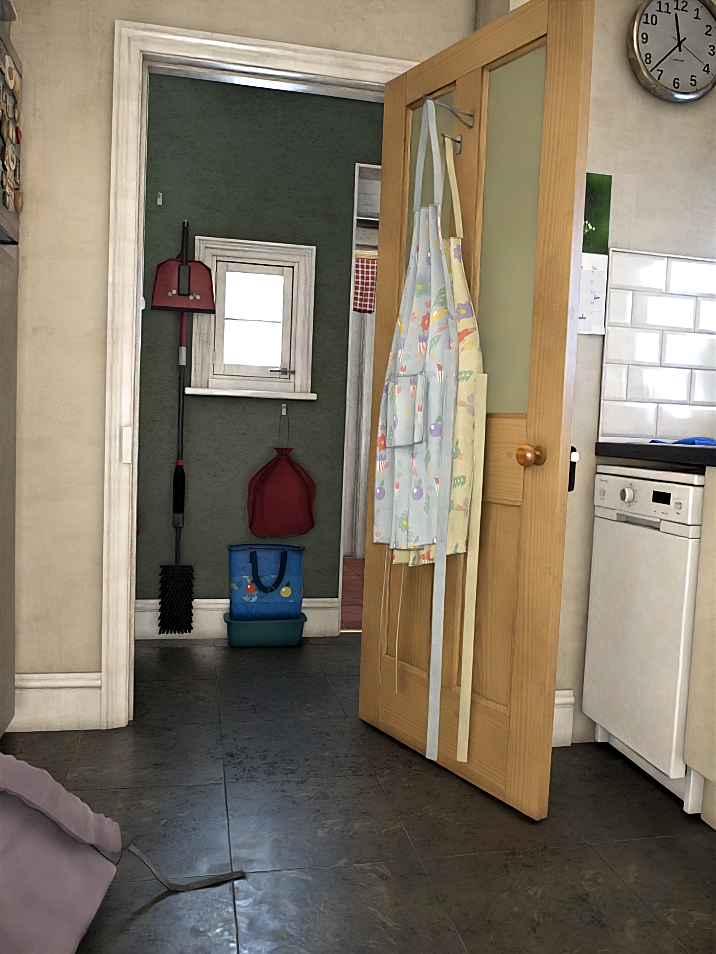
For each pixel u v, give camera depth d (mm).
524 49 1795
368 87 2274
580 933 1381
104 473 2179
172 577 3129
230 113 3070
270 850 1618
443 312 1844
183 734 2204
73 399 2145
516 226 1833
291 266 3172
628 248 2168
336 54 2202
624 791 1954
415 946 1331
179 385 3082
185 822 1717
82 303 2130
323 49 2193
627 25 2115
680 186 2187
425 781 1971
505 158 1860
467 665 1929
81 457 2162
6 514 1975
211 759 2048
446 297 1797
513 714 1829
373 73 2239
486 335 1920
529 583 1785
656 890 1523
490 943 1345
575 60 1660
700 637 1743
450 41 2291
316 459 3256
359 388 5272
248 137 3092
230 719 2332
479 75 1909
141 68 2113
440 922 1400
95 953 1276
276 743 2170
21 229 2081
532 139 1788
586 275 2142
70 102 2082
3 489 1937
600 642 2128
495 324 1894
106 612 2190
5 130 1815
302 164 3146
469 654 1927
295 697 2547
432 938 1354
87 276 2127
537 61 1772
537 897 1487
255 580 3059
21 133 2062
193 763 2019
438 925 1391
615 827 1769
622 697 2011
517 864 1601
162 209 3044
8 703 2040
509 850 1655
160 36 2102
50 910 1247
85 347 2141
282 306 3179
